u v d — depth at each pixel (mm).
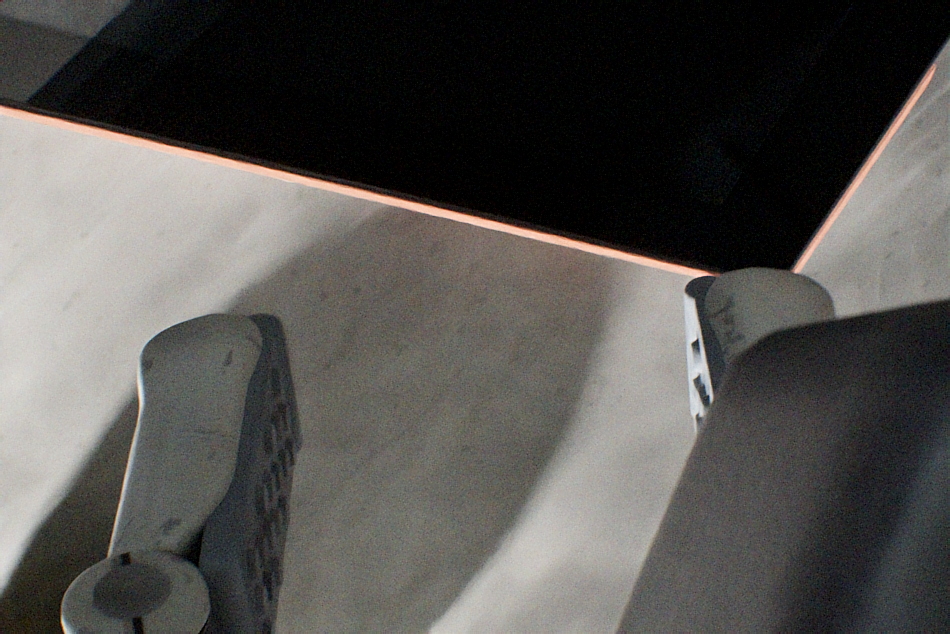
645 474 448
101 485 385
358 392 399
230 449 201
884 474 57
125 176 347
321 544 419
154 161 348
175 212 356
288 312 380
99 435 378
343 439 404
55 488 381
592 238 381
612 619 473
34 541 386
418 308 393
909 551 56
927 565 56
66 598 187
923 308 59
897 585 56
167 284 364
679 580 70
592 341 417
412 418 409
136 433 207
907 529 56
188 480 197
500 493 432
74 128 320
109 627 183
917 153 426
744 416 71
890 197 430
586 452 436
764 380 70
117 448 381
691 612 67
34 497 380
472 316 400
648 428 440
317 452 403
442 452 418
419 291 390
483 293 397
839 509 57
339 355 391
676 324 425
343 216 372
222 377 209
